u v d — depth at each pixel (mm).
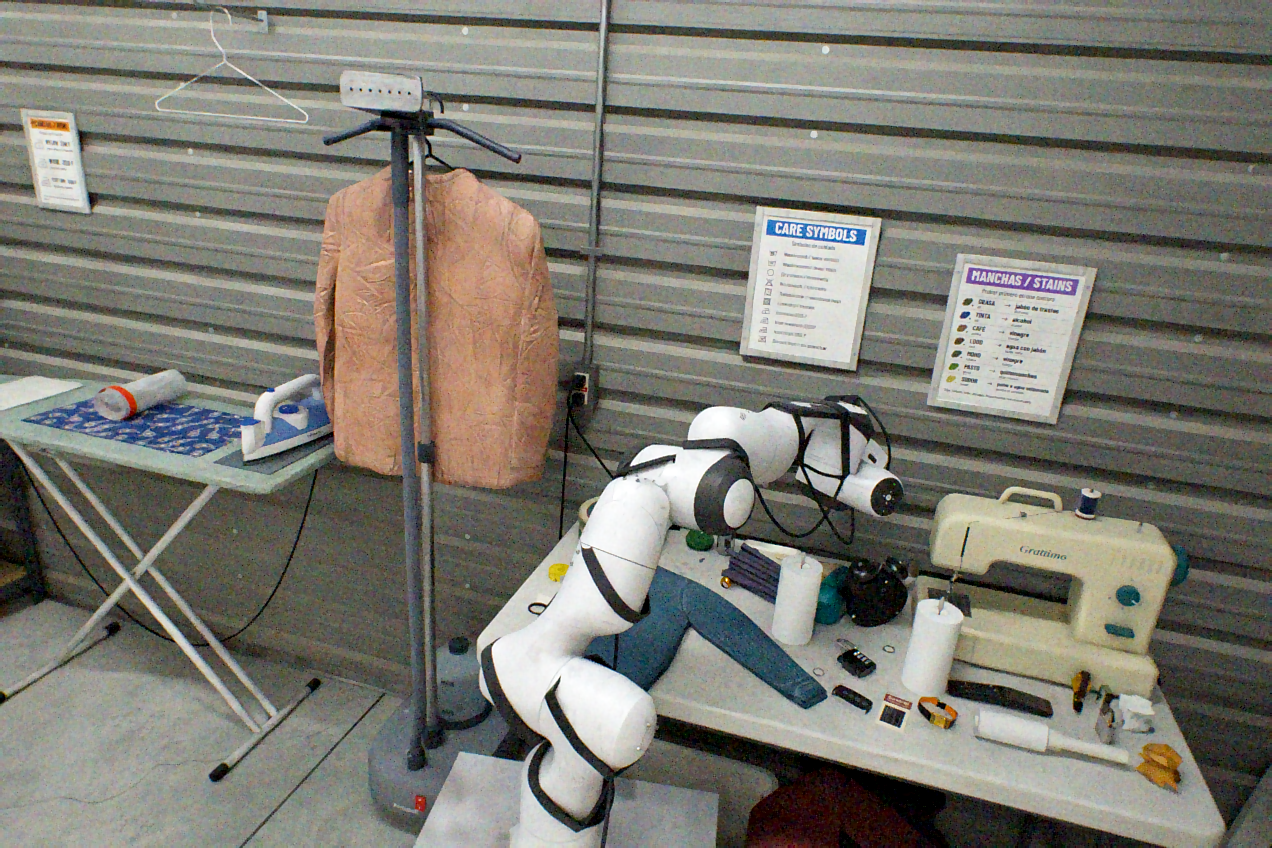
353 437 1723
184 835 1879
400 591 2255
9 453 2488
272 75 1867
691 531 1823
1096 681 1414
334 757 2136
